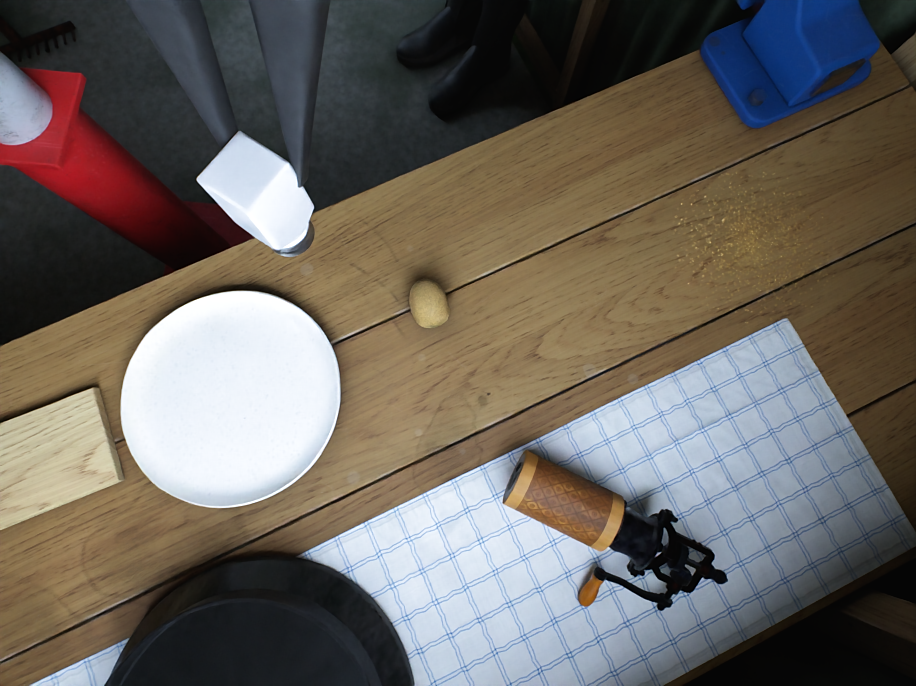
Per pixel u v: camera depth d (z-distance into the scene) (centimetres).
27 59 158.2
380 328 54.2
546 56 151.1
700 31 97.9
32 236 147.8
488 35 140.4
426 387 53.1
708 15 94.7
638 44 113.9
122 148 79.9
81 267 146.3
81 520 50.4
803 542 50.7
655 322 54.6
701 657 48.7
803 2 51.4
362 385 53.1
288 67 27.9
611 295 55.1
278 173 32.8
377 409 52.6
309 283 55.0
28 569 49.5
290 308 52.8
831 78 53.6
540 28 153.4
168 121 154.9
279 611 45.0
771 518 51.1
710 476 51.7
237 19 161.6
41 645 48.4
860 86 60.1
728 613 49.4
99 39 159.7
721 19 90.8
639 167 57.9
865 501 51.4
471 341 54.0
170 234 94.7
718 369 53.7
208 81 30.5
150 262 146.8
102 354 53.4
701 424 52.6
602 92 59.6
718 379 53.5
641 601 49.5
